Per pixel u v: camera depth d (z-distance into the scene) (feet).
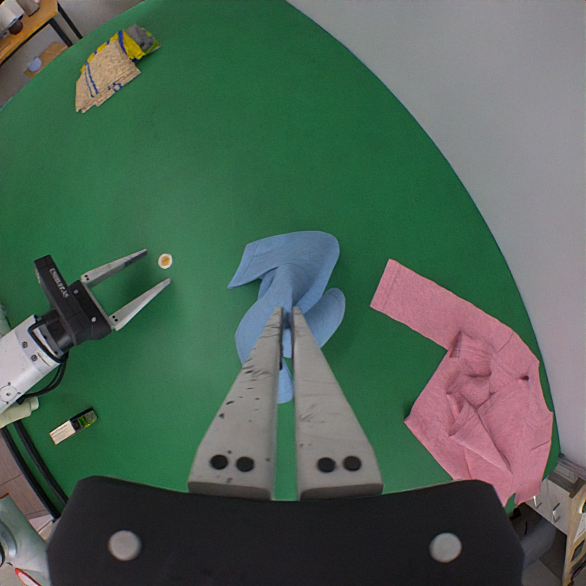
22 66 2.748
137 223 1.414
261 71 1.481
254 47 1.493
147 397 1.370
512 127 0.901
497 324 1.436
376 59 1.378
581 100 0.484
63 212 1.403
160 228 1.416
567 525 1.576
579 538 1.420
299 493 0.172
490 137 1.066
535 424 1.413
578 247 0.874
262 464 0.183
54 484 1.269
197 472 0.170
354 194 1.452
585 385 1.064
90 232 1.403
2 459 3.523
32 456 1.251
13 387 0.691
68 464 1.320
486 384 1.333
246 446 0.199
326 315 0.726
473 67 0.857
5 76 2.567
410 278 1.431
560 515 1.744
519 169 1.014
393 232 1.448
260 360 0.333
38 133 1.425
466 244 1.459
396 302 1.423
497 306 1.448
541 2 0.317
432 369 1.419
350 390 1.403
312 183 1.448
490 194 1.309
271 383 0.289
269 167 1.447
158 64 1.472
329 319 0.745
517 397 1.409
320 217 1.440
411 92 1.353
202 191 1.431
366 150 1.468
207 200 1.430
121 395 1.365
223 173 1.439
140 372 1.376
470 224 1.466
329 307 0.770
